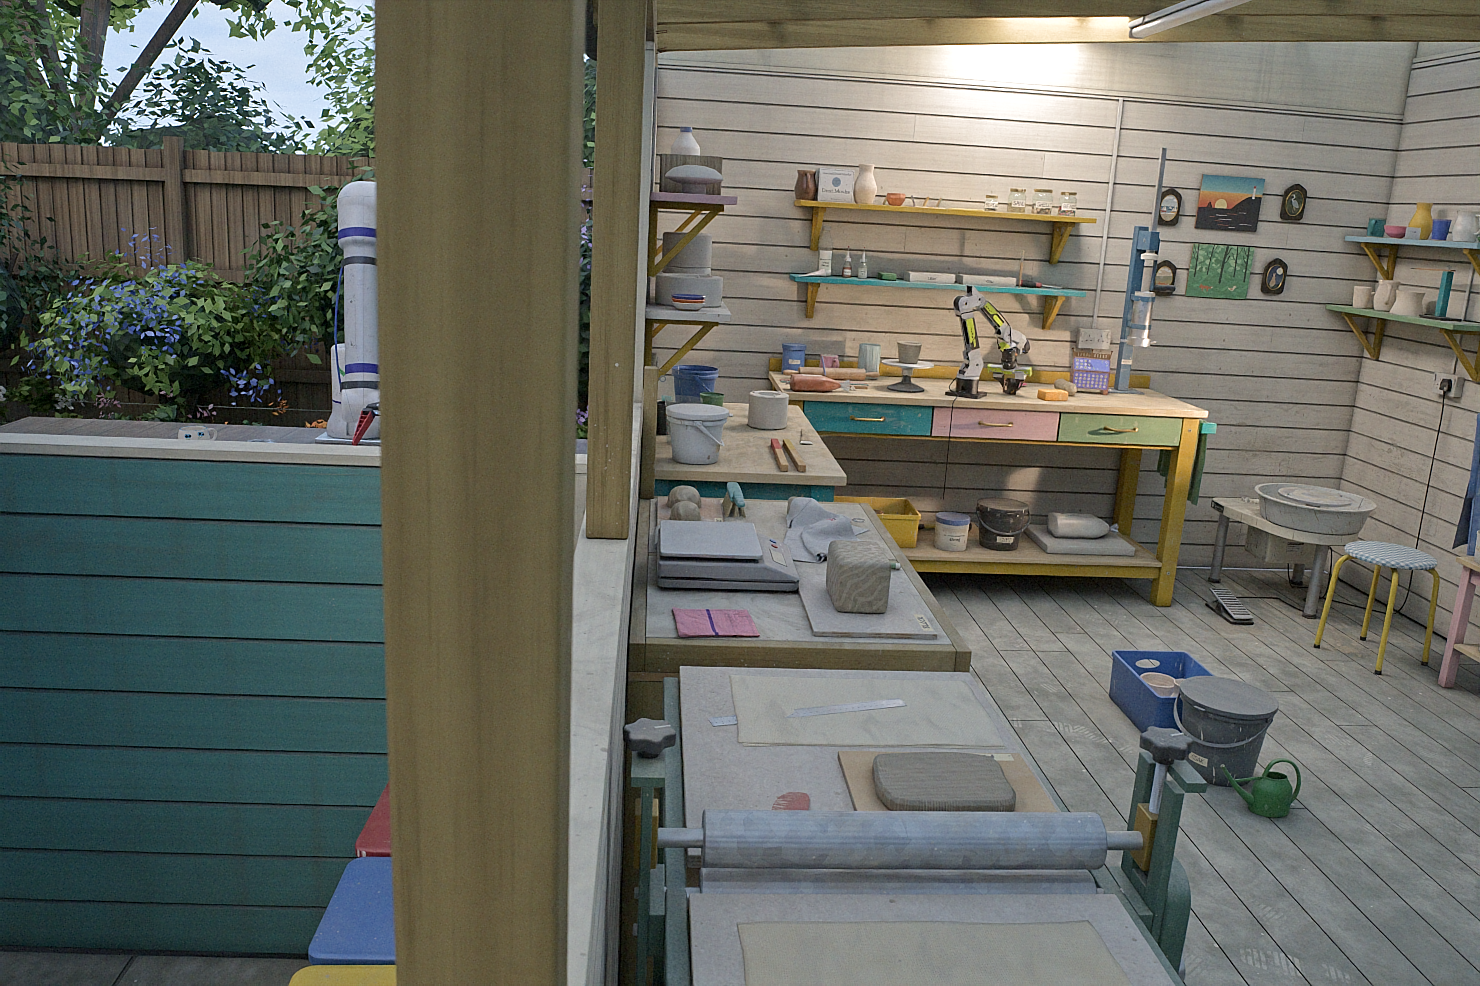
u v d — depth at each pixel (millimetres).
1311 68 4990
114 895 2299
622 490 1818
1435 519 4778
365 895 1830
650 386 3026
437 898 470
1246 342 5269
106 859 2278
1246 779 3164
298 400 7415
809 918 1204
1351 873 2889
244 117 8125
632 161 1695
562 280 413
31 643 2156
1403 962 2528
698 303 3162
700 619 2199
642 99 1677
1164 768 1277
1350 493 4983
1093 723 3728
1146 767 1310
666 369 3253
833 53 4842
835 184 4798
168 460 2092
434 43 389
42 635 2155
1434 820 3178
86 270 7074
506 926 476
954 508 5371
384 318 411
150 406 7349
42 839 2258
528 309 414
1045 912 1234
